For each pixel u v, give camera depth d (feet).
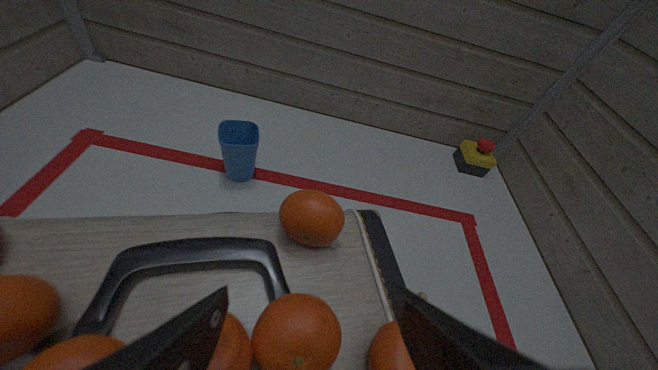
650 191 1.313
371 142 2.165
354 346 0.613
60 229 0.630
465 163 2.100
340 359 0.590
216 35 1.854
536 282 1.643
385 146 2.174
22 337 0.432
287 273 0.685
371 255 0.767
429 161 2.181
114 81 1.927
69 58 1.886
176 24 1.823
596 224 1.510
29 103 1.627
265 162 1.762
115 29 1.883
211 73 2.067
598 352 1.380
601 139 1.578
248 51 1.916
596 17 1.592
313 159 1.884
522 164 2.096
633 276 1.308
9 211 1.214
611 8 1.554
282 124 2.052
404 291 0.360
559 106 1.890
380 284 0.717
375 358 0.524
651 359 1.191
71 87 1.792
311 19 1.728
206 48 1.927
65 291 0.555
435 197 1.922
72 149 1.491
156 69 2.083
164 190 1.461
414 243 1.619
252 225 0.749
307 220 0.629
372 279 0.728
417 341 0.316
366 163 1.987
